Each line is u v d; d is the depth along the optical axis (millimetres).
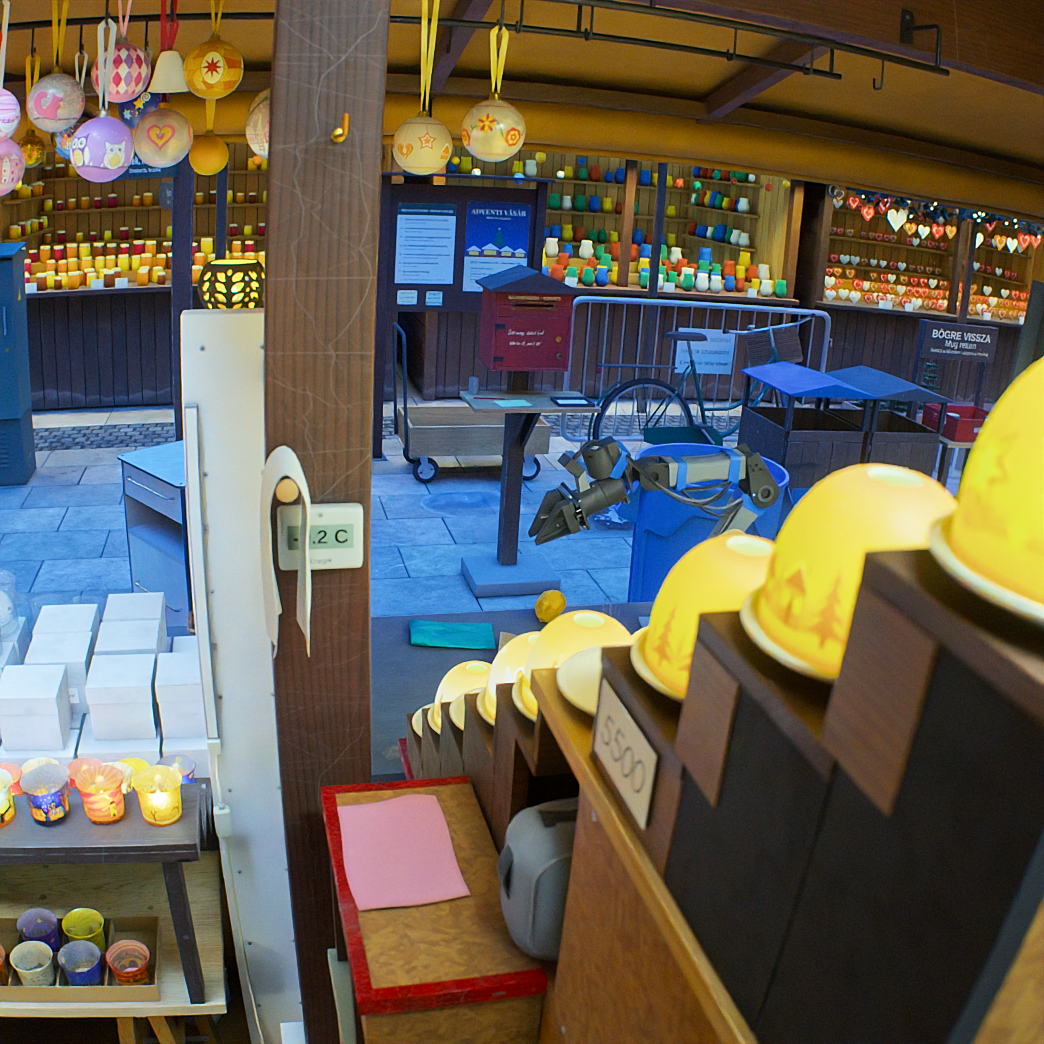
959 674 281
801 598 394
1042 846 244
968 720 276
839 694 346
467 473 6125
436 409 6192
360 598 964
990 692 266
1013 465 267
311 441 894
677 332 5821
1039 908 258
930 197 2445
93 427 6703
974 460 292
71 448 6212
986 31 1311
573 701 666
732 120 2091
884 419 5056
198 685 1539
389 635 2106
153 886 1464
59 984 1202
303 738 1006
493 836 906
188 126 1134
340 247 835
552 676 724
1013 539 265
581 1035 648
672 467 1971
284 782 1021
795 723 378
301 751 1012
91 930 1322
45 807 1128
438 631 2114
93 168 1006
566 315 4110
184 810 1213
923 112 2080
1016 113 1987
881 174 2294
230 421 1113
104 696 1504
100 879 1459
